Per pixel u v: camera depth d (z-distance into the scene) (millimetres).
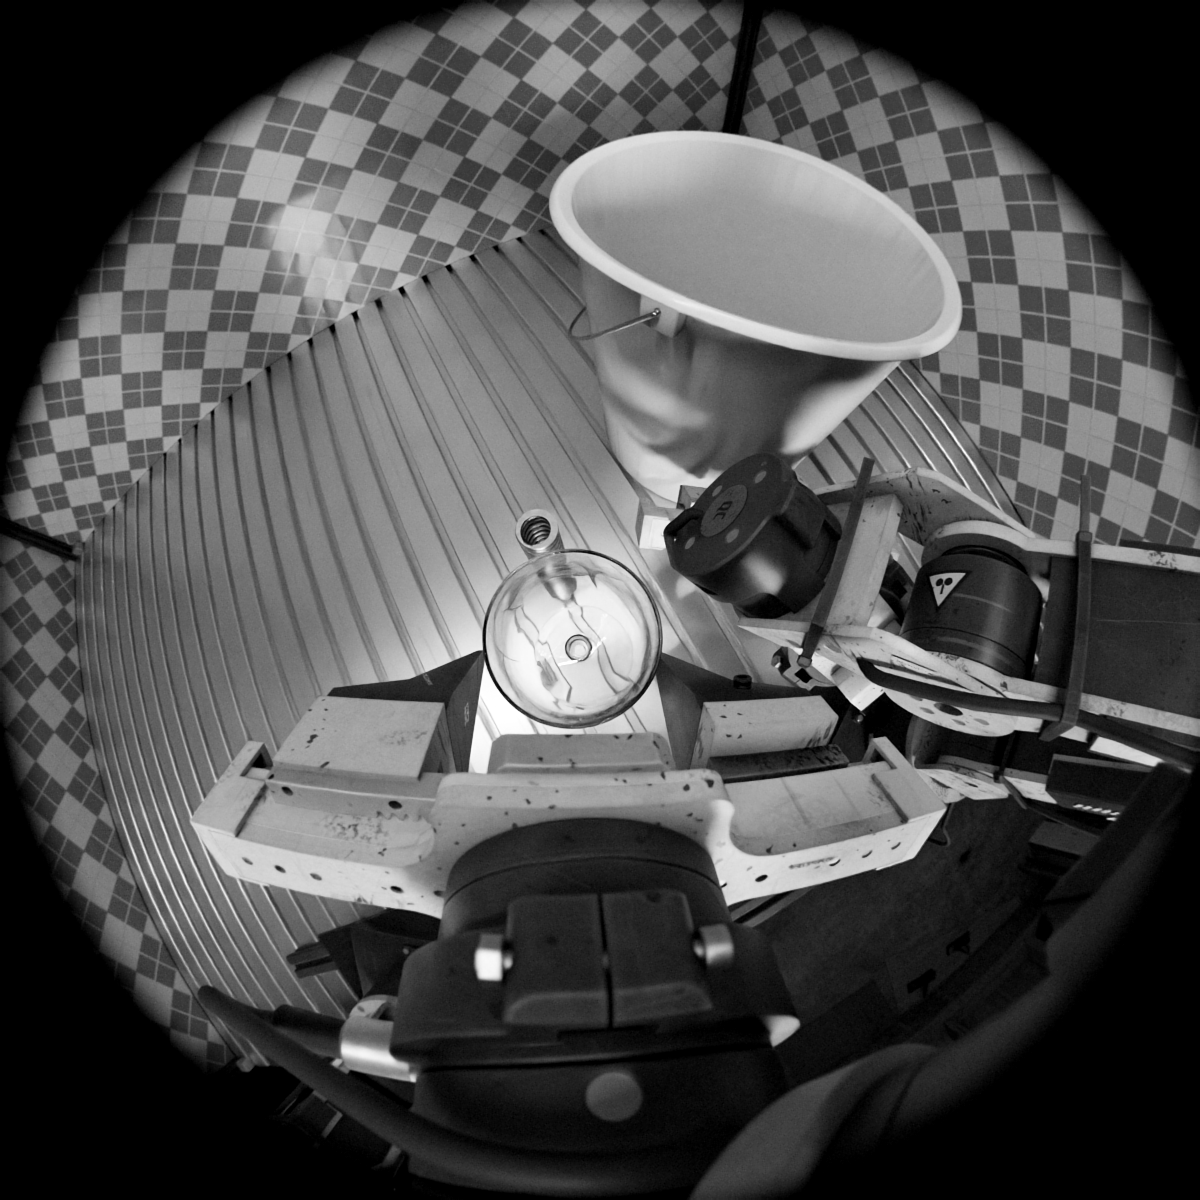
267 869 72
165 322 309
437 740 100
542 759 76
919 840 91
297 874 73
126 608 409
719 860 79
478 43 217
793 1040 900
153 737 379
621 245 303
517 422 454
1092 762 129
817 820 90
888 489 146
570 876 58
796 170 235
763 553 147
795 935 1003
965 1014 768
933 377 469
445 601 413
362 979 285
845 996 944
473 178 402
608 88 332
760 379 217
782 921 1015
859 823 88
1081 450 309
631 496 435
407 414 458
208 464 452
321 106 209
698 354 214
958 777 217
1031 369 323
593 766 75
